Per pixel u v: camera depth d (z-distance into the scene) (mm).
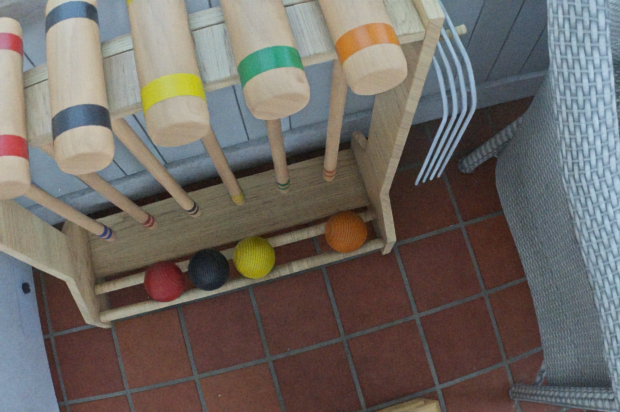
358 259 1179
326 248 1187
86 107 464
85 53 480
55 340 1131
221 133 1078
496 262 1170
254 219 1155
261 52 471
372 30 476
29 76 531
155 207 1166
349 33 481
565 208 688
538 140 761
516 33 1000
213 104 965
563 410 1065
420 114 1221
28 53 668
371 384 1099
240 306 1153
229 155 1149
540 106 748
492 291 1153
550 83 680
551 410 1066
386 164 902
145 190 1189
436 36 551
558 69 479
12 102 476
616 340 484
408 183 1228
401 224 1200
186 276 1173
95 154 465
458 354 1113
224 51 531
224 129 1066
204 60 529
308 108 1083
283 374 1109
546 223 791
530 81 1201
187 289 1165
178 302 1093
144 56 475
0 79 472
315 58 534
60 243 975
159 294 1032
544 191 770
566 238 718
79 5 491
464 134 1262
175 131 473
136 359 1120
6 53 484
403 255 1179
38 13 590
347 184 1174
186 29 495
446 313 1140
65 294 1163
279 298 1157
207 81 522
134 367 1114
